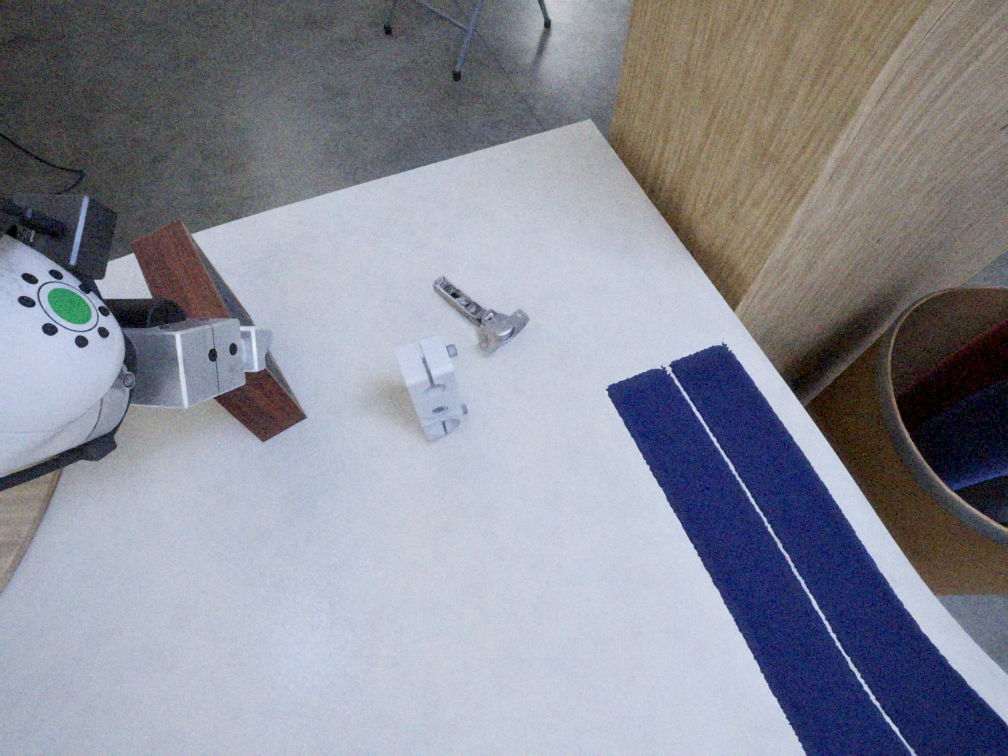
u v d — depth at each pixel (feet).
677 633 1.451
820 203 1.644
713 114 1.825
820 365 3.419
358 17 7.297
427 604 1.490
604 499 1.624
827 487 1.636
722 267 2.078
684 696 1.377
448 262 2.060
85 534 1.577
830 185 1.575
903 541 2.466
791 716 1.346
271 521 1.600
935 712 1.360
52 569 1.531
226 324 1.150
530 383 1.811
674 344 1.880
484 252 2.083
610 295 1.982
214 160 5.956
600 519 1.596
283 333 1.911
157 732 1.344
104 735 1.349
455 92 6.470
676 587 1.507
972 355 2.503
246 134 6.155
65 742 1.351
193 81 6.677
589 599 1.494
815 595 1.486
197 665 1.412
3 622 1.476
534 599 1.495
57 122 6.303
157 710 1.365
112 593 1.498
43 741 1.357
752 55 1.564
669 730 1.340
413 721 1.355
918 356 3.145
